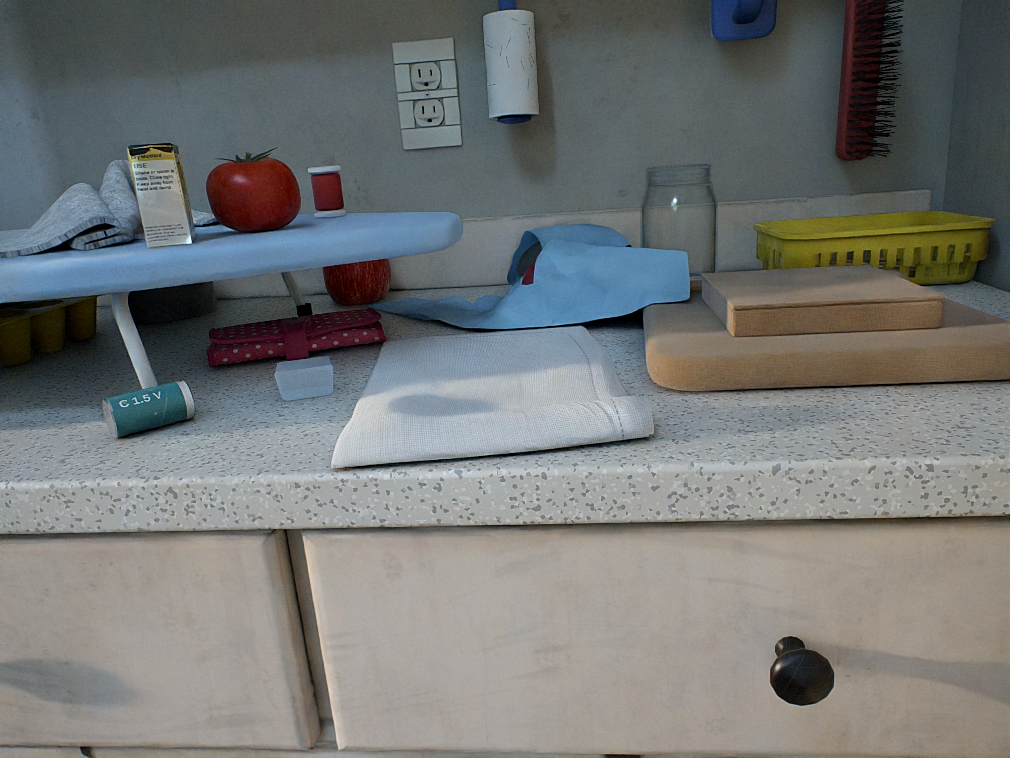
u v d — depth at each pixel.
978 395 0.426
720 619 0.397
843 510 0.362
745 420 0.414
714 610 0.396
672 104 0.825
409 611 0.414
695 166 0.742
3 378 0.624
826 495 0.361
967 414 0.400
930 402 0.421
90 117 0.888
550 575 0.399
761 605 0.393
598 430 0.389
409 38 0.830
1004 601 0.379
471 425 0.398
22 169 0.915
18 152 0.909
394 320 0.737
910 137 0.813
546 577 0.400
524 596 0.404
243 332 0.622
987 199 0.739
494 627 0.412
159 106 0.877
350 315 0.662
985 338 0.451
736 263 0.853
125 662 0.443
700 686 0.411
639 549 0.390
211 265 0.477
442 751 0.443
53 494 0.401
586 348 0.565
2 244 0.557
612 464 0.370
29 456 0.439
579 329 0.626
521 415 0.403
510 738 0.433
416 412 0.421
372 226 0.532
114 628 0.436
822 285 0.528
